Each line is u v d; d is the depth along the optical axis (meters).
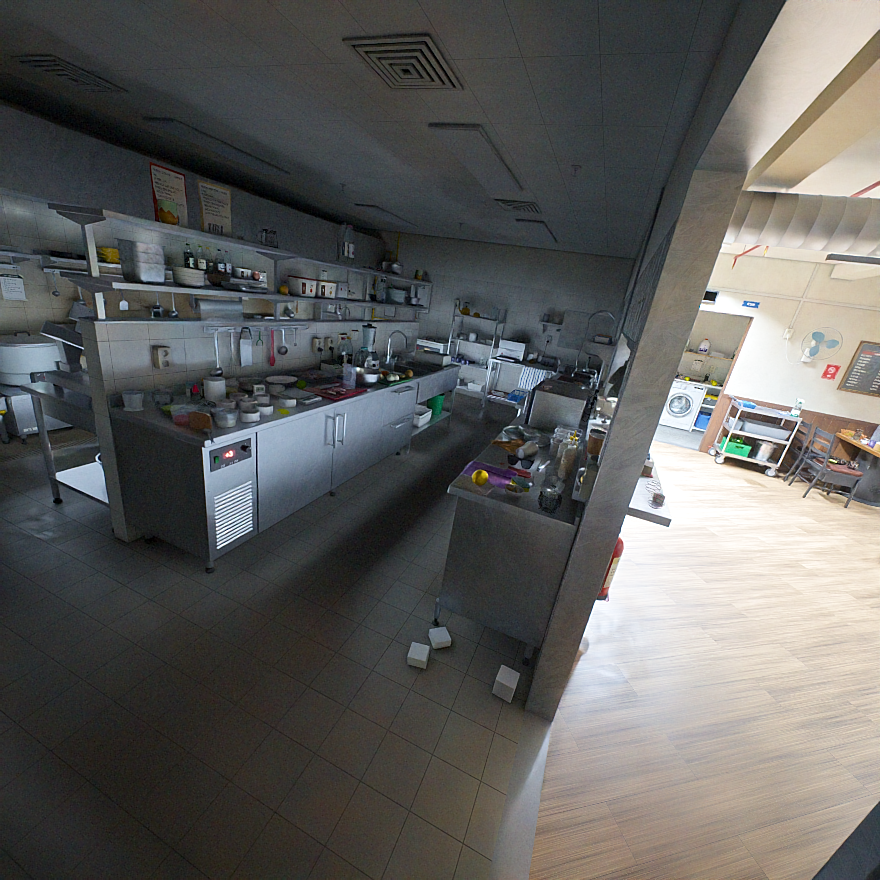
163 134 3.419
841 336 5.007
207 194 2.450
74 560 2.194
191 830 1.238
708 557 3.256
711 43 1.334
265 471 2.339
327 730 1.571
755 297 5.444
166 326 2.261
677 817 1.474
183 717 1.536
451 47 1.582
